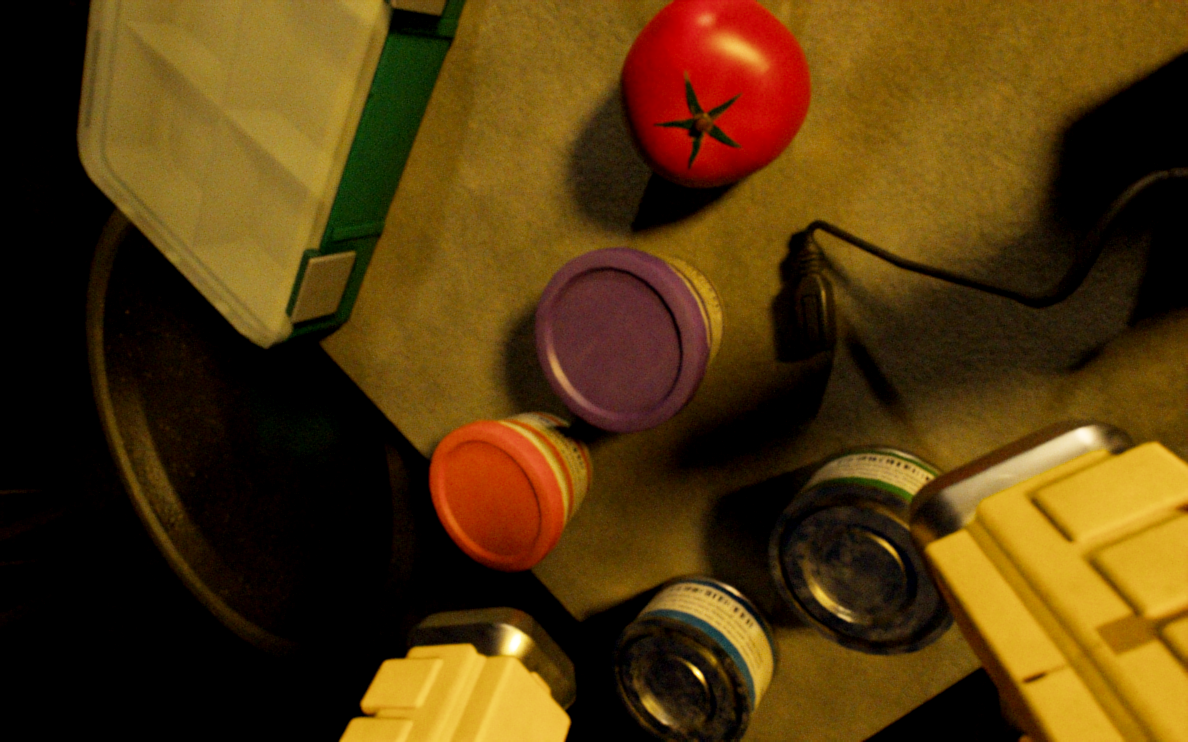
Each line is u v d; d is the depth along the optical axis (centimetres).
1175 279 23.4
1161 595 5.1
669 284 26.9
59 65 200.1
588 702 155.8
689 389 27.6
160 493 85.7
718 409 32.9
